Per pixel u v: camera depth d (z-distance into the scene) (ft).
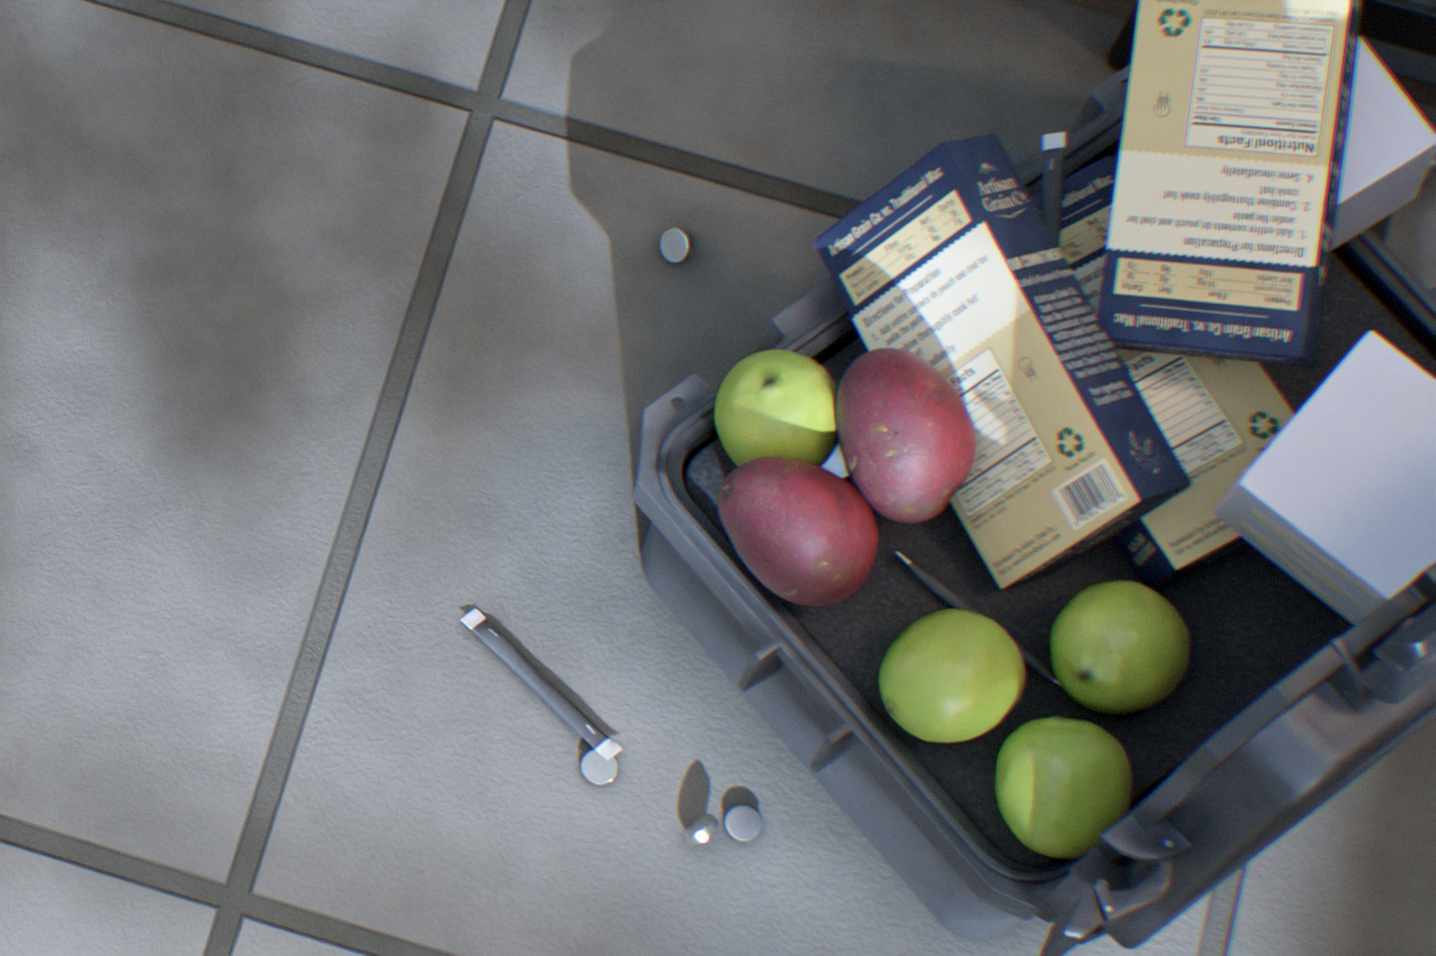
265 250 7.928
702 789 7.548
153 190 7.970
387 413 7.809
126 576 7.678
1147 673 7.017
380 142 8.018
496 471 7.770
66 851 7.481
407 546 7.711
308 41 8.095
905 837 7.341
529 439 7.795
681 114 8.053
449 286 7.908
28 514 7.720
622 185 7.994
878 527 7.315
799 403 7.146
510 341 7.868
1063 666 7.082
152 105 8.037
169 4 8.119
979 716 7.010
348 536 7.716
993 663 7.000
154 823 7.504
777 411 7.147
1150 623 7.026
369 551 7.706
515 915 7.454
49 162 7.988
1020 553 7.148
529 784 7.545
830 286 7.447
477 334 7.872
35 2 8.115
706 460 7.354
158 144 8.007
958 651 6.999
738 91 8.074
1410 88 8.120
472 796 7.534
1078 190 7.368
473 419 7.808
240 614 7.655
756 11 8.139
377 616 7.659
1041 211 7.342
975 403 7.155
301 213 7.959
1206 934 7.466
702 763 7.566
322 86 8.060
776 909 7.467
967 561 7.294
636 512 7.745
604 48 8.102
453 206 7.970
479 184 7.989
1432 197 8.018
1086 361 7.051
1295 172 7.021
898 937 7.452
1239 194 7.053
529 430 7.802
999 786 7.012
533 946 7.433
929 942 7.450
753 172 8.010
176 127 8.021
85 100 8.039
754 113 8.057
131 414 7.798
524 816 7.522
